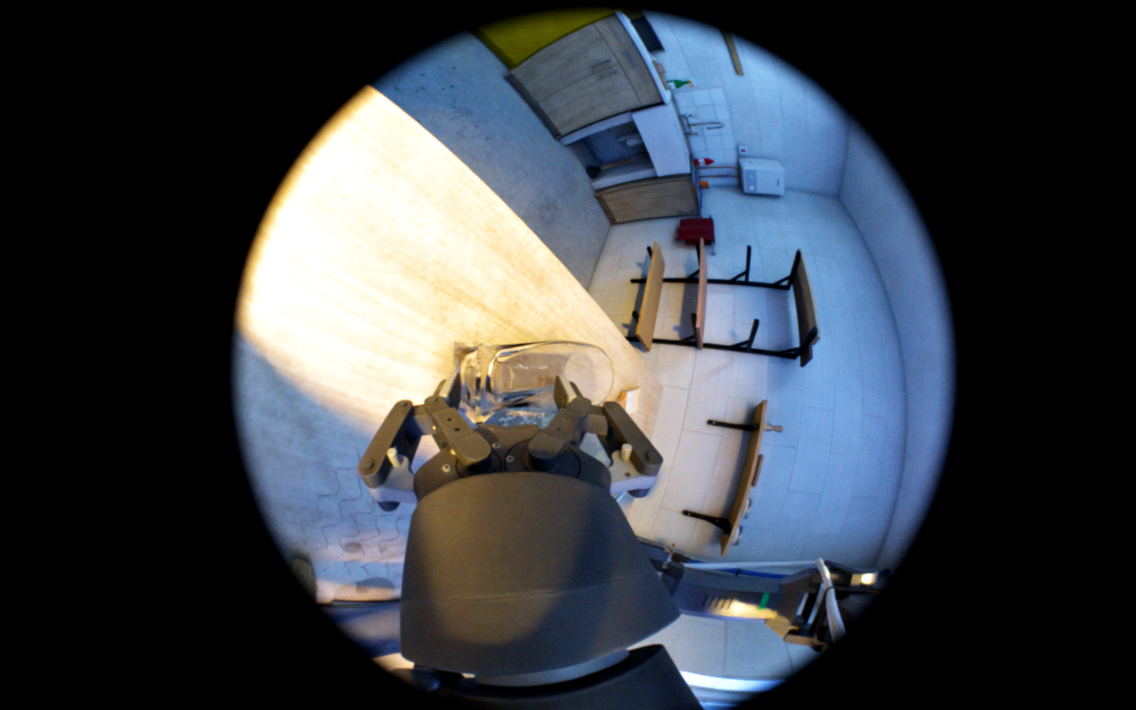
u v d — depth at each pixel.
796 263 0.823
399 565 0.103
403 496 0.060
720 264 1.323
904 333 0.452
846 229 0.809
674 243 1.560
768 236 1.183
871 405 0.595
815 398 0.819
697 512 0.954
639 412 0.581
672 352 1.315
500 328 0.204
